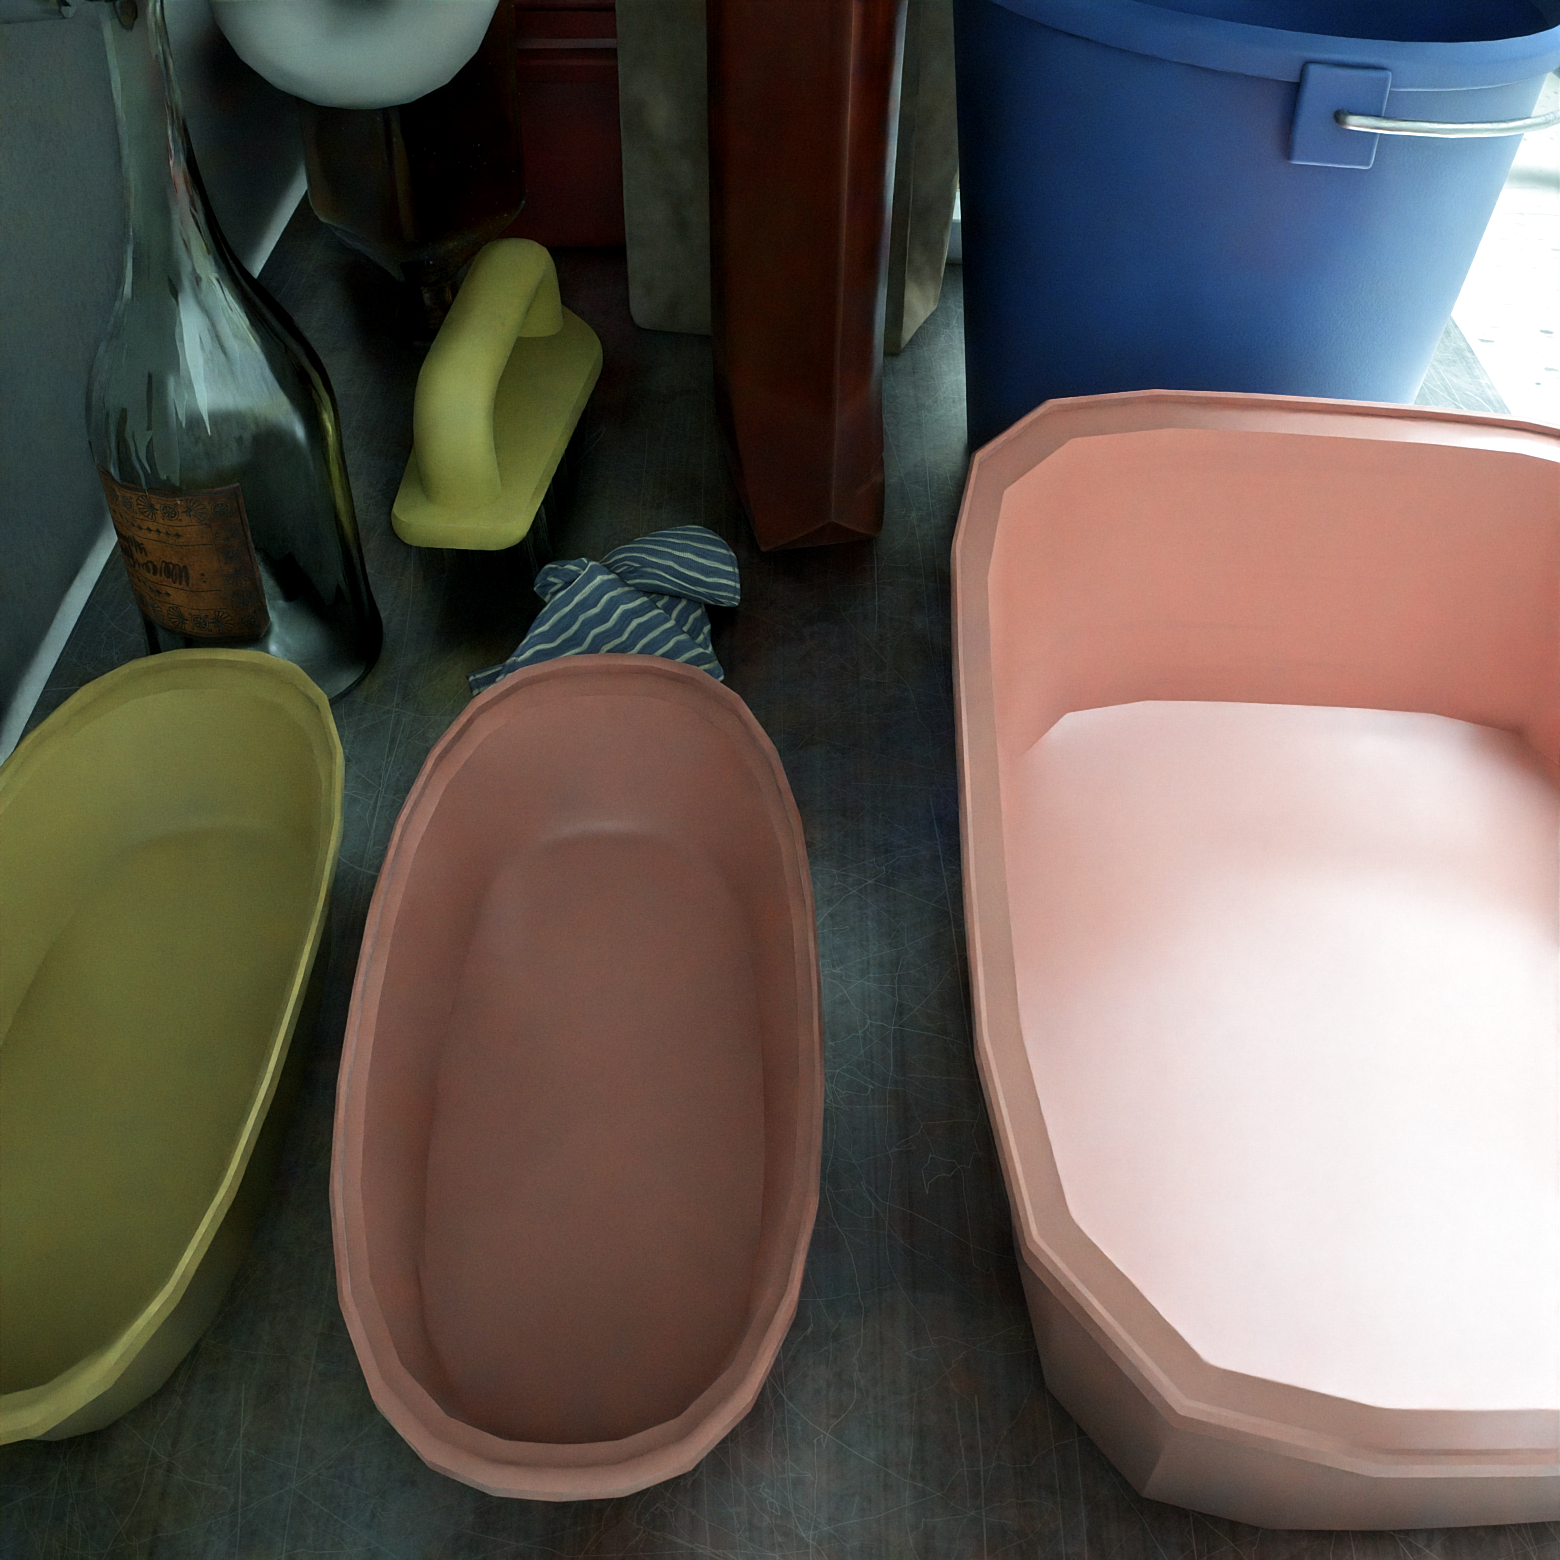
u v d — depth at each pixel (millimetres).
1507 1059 430
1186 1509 343
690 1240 389
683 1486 347
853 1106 422
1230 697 529
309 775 462
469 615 565
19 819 437
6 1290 370
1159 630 516
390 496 617
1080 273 513
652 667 471
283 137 854
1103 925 465
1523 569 494
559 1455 307
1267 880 478
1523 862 485
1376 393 536
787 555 593
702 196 650
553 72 687
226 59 753
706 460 637
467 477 539
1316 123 435
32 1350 359
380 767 510
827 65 467
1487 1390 359
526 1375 362
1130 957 456
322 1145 409
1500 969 454
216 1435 350
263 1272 382
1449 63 428
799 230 510
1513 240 1272
